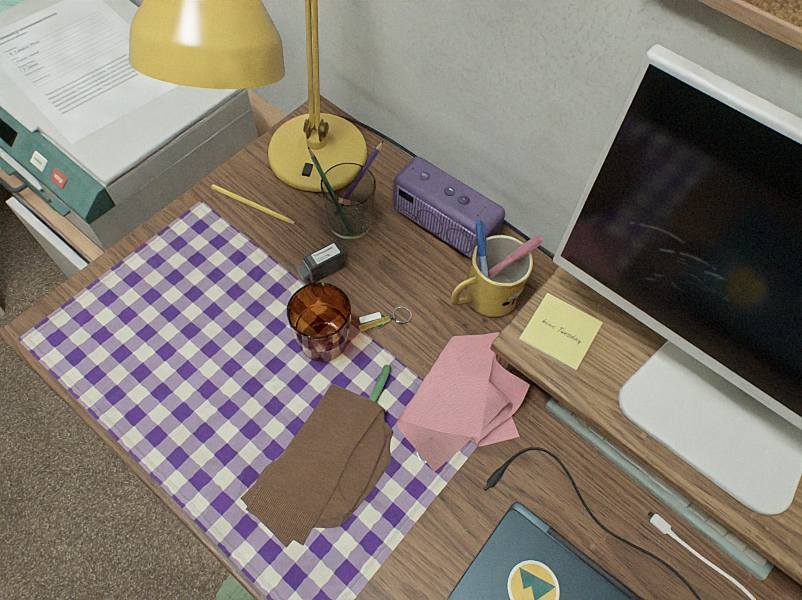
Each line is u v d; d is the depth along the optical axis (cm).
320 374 87.4
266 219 99.6
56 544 145.6
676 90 49.9
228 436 83.0
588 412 75.6
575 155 86.0
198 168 111.9
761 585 76.7
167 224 98.6
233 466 81.2
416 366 88.5
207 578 143.0
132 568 143.6
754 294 58.3
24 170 110.6
